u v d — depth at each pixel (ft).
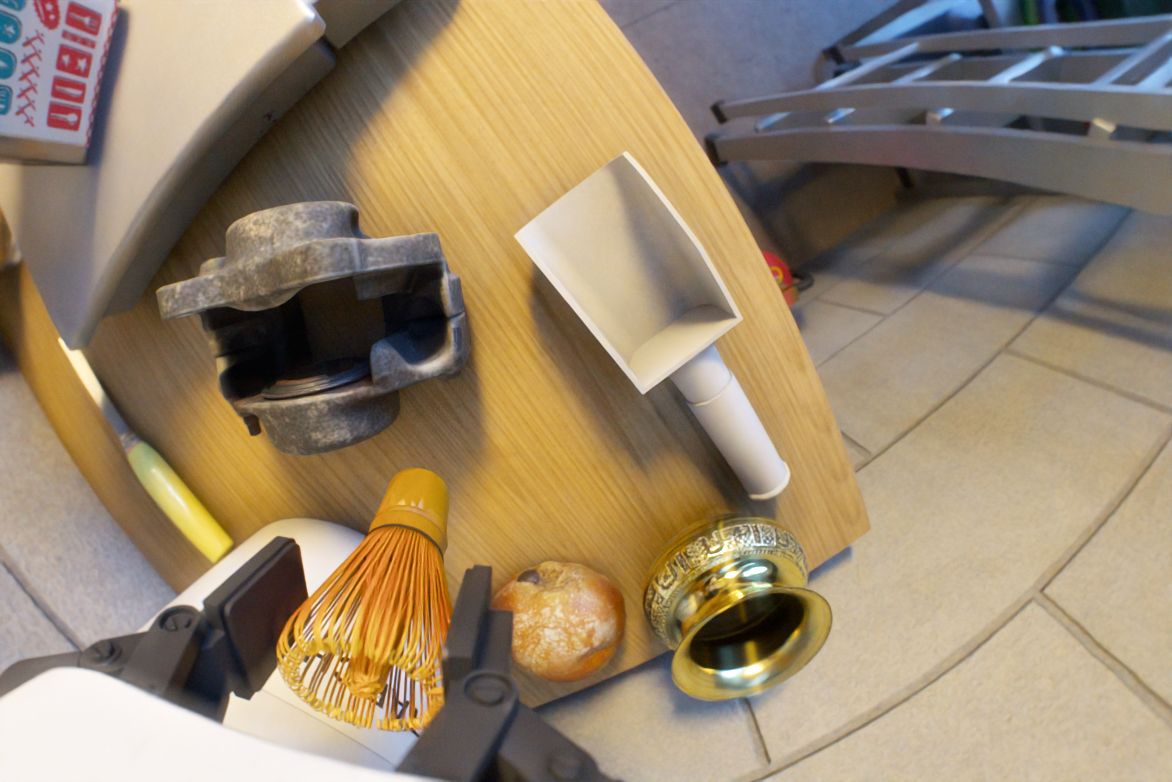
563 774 0.190
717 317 0.719
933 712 0.656
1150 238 0.930
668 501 0.961
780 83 3.035
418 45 0.628
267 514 0.937
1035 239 1.593
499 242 0.766
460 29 0.624
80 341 0.543
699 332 0.722
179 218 0.614
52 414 0.806
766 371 0.870
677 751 0.985
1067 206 1.538
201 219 0.697
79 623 0.670
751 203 3.403
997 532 0.870
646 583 0.853
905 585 0.975
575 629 0.854
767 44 2.908
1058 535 0.712
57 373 0.767
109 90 0.382
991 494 0.967
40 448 0.765
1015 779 0.413
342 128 0.671
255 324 0.692
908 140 1.371
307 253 0.442
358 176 0.706
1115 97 0.508
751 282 0.808
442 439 0.888
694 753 0.952
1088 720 0.382
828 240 3.519
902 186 3.337
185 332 0.774
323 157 0.687
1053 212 1.609
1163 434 0.581
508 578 1.015
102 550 0.857
